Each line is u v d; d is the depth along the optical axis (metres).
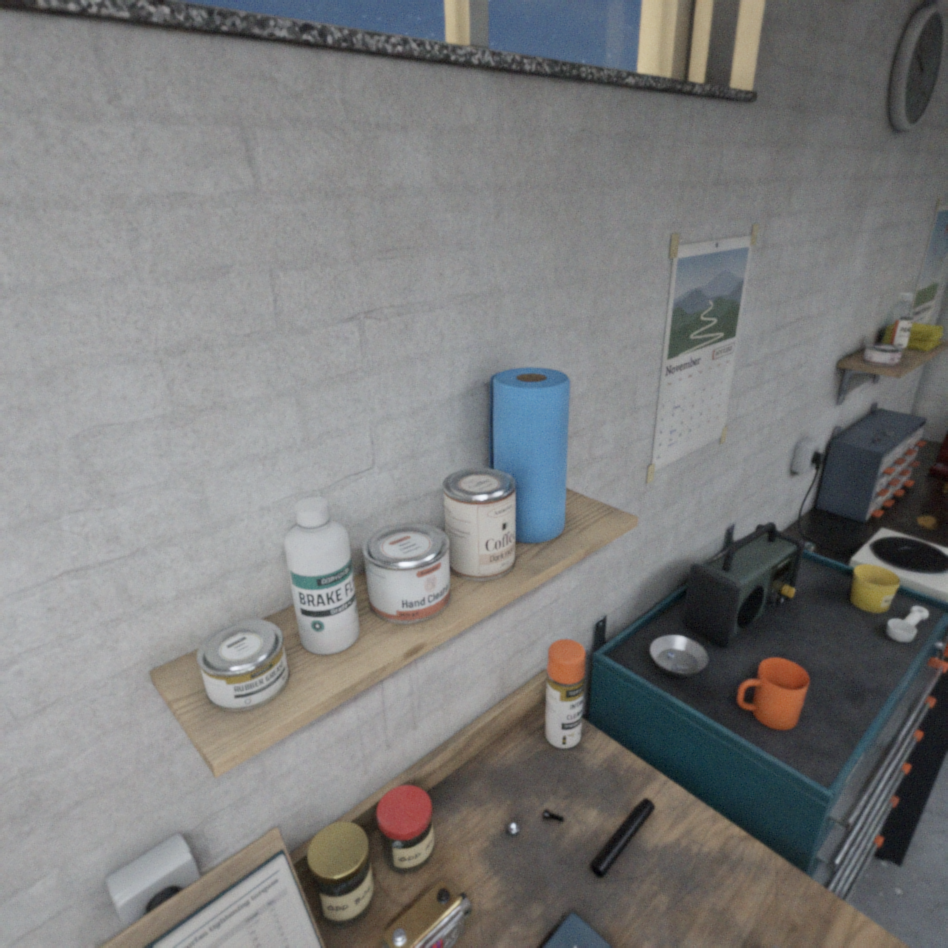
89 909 0.724
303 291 0.678
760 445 1.671
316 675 0.674
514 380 0.847
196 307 0.609
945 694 1.463
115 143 0.527
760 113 1.189
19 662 0.595
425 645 0.724
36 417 0.546
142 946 0.675
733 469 1.597
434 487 0.898
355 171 0.677
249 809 0.842
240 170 0.599
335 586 0.669
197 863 0.810
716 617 1.309
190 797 0.772
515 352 0.929
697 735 1.148
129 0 0.496
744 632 1.366
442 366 0.841
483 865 0.957
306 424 0.728
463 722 1.120
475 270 0.831
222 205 0.597
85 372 0.561
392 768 1.022
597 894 0.916
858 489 2.012
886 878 1.828
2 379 0.522
